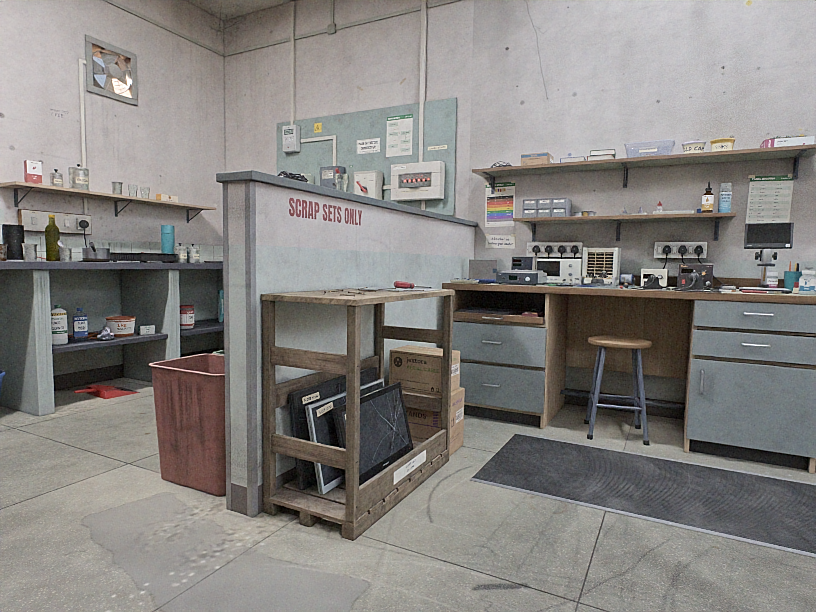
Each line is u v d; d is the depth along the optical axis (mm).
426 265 2819
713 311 2309
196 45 4144
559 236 3195
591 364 3099
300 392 1827
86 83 3398
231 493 1770
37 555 1488
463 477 2088
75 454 2259
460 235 3231
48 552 1504
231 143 4420
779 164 2657
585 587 1385
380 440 2004
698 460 2320
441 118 3487
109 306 3625
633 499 1914
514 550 1559
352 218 2158
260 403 1734
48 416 2792
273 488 1756
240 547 1549
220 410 1837
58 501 1820
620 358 3020
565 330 3119
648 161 2790
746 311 2251
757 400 2253
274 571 1432
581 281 2688
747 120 2708
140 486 1952
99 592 1328
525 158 3083
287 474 1878
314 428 1779
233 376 1728
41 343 2772
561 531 1676
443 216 2936
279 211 1765
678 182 2875
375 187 3664
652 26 2884
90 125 3442
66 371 3391
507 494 1940
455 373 2382
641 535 1660
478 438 2562
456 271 3205
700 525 1729
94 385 3319
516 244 3324
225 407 1754
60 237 3313
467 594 1347
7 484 1949
